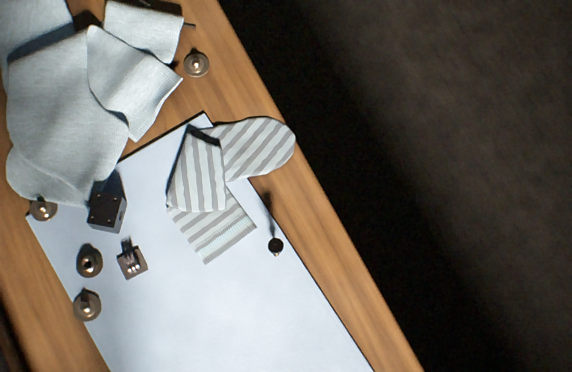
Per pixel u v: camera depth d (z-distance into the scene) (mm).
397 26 1703
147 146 849
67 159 841
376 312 798
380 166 1602
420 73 1667
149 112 861
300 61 1675
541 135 1625
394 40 1692
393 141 1619
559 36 1697
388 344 788
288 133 856
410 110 1641
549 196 1584
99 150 834
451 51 1685
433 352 1485
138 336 785
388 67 1672
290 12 1712
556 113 1641
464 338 1494
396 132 1625
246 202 829
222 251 810
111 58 877
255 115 865
